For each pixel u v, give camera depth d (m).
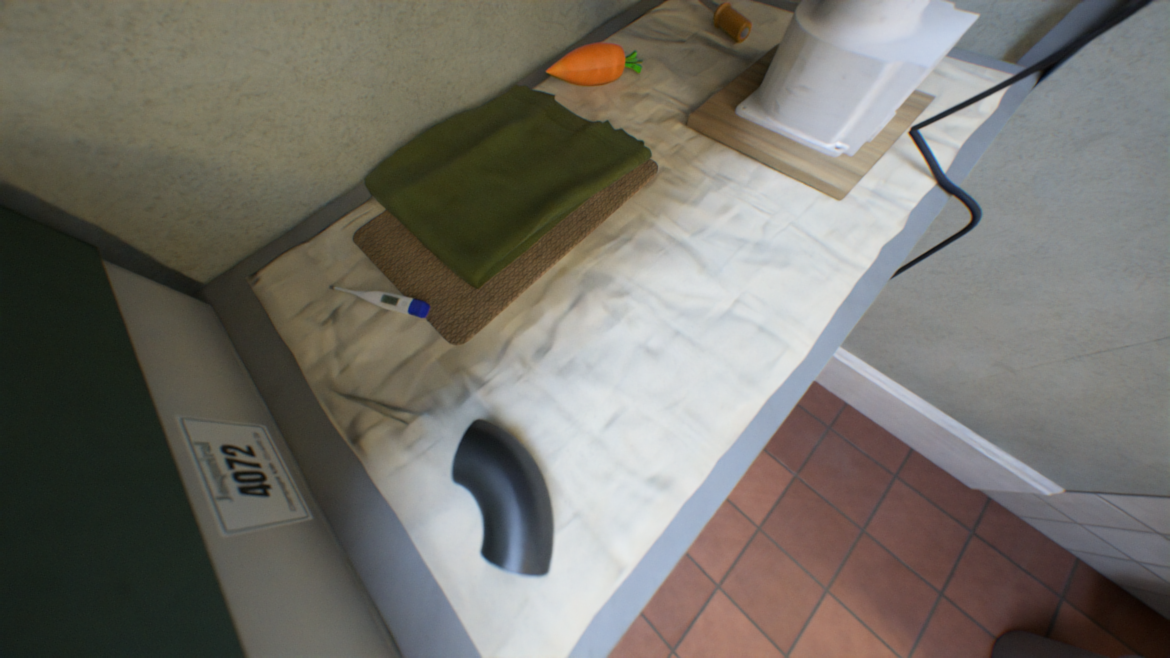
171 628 0.122
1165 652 0.712
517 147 0.358
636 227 0.315
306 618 0.169
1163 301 0.436
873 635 0.764
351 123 0.354
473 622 0.199
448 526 0.222
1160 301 0.438
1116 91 0.361
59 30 0.209
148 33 0.232
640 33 0.459
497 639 0.195
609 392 0.250
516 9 0.399
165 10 0.231
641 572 0.204
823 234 0.292
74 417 0.149
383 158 0.401
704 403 0.240
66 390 0.155
